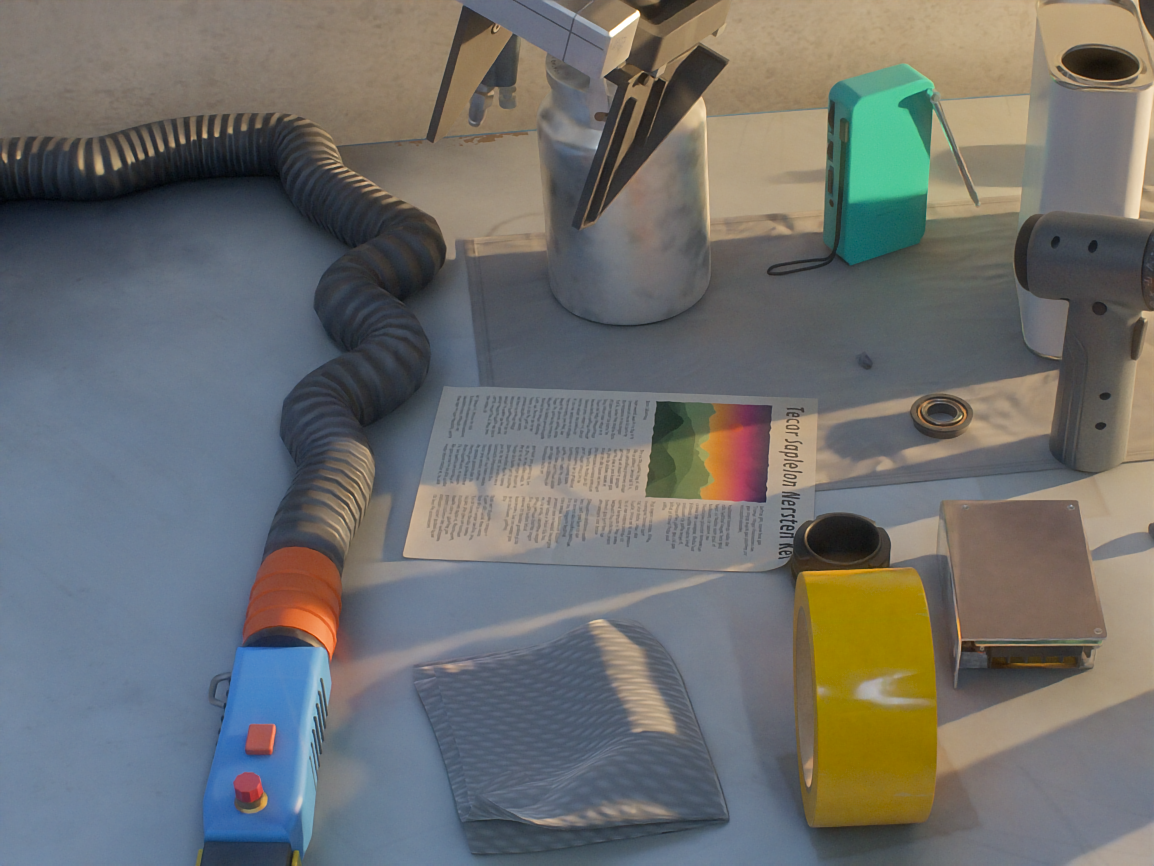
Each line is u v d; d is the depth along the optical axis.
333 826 0.992
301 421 1.171
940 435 1.201
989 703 1.042
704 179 1.271
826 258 1.341
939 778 1.004
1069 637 1.027
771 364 1.263
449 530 1.155
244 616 1.107
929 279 1.328
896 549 1.133
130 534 1.160
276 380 1.267
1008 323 1.289
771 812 0.991
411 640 1.089
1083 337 1.131
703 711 1.044
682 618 1.096
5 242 1.397
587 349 1.281
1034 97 1.240
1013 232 1.368
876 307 1.306
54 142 1.415
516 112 1.514
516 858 0.974
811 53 1.510
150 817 0.999
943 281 1.326
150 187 1.440
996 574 1.064
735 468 1.188
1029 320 1.258
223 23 1.450
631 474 1.186
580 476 1.186
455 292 1.333
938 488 1.171
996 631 1.032
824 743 0.914
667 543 1.141
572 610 1.103
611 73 0.958
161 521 1.168
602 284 1.277
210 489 1.189
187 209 1.421
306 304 1.328
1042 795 0.993
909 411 1.224
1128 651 1.066
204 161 1.428
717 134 1.476
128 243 1.390
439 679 1.059
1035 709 1.037
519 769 1.010
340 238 1.364
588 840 0.977
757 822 0.987
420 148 1.473
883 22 1.502
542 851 0.977
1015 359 1.261
